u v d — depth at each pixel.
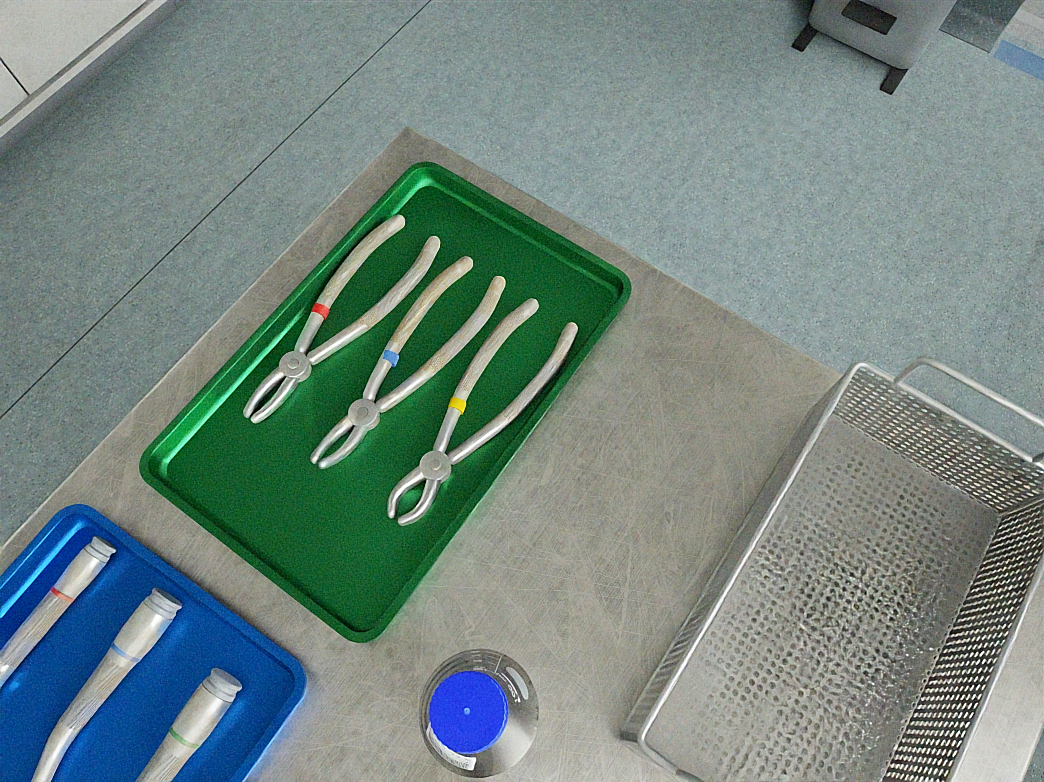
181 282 1.557
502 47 1.811
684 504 0.461
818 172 1.672
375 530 0.451
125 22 1.707
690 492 0.464
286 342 0.499
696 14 1.857
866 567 0.447
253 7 1.861
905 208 1.636
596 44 1.817
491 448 0.472
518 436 0.460
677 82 1.771
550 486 0.465
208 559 0.447
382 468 0.466
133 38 1.796
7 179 1.657
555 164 1.677
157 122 1.720
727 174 1.668
